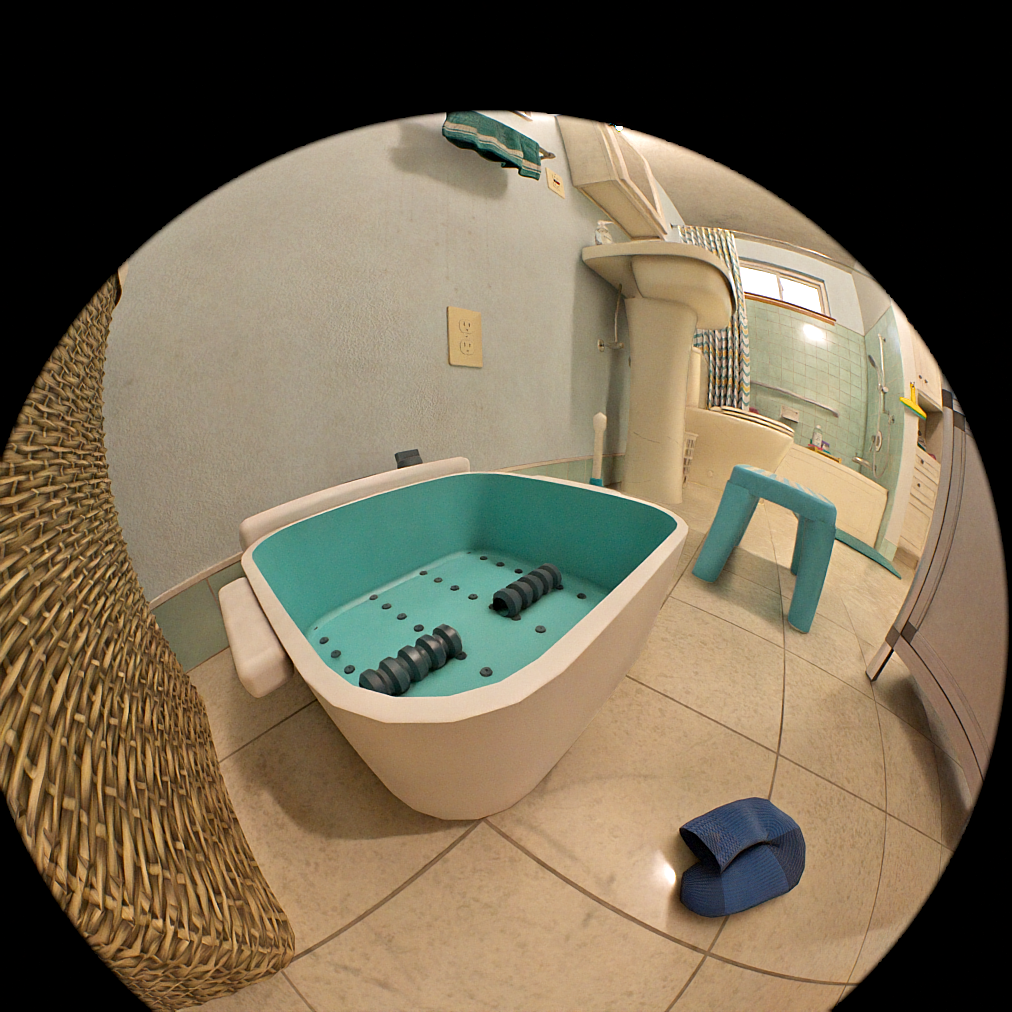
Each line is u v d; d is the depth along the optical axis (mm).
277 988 71
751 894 108
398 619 347
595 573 383
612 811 200
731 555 571
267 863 154
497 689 106
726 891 118
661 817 189
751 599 427
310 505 296
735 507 387
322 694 105
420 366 404
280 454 326
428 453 502
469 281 353
